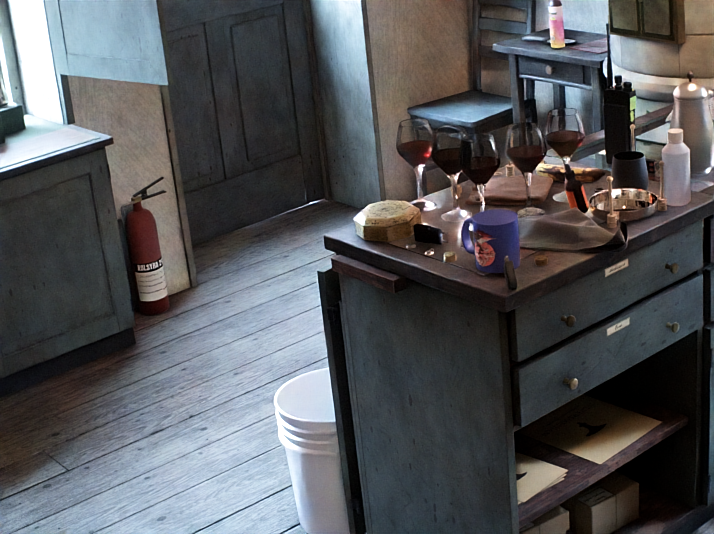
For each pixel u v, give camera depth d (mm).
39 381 4436
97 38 4239
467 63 5796
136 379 4388
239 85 5496
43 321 4340
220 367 4414
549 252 2645
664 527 3085
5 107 4538
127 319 4555
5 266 4202
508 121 5401
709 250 2895
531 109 5476
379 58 5465
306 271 5148
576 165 3148
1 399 4339
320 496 3313
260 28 5497
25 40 4630
